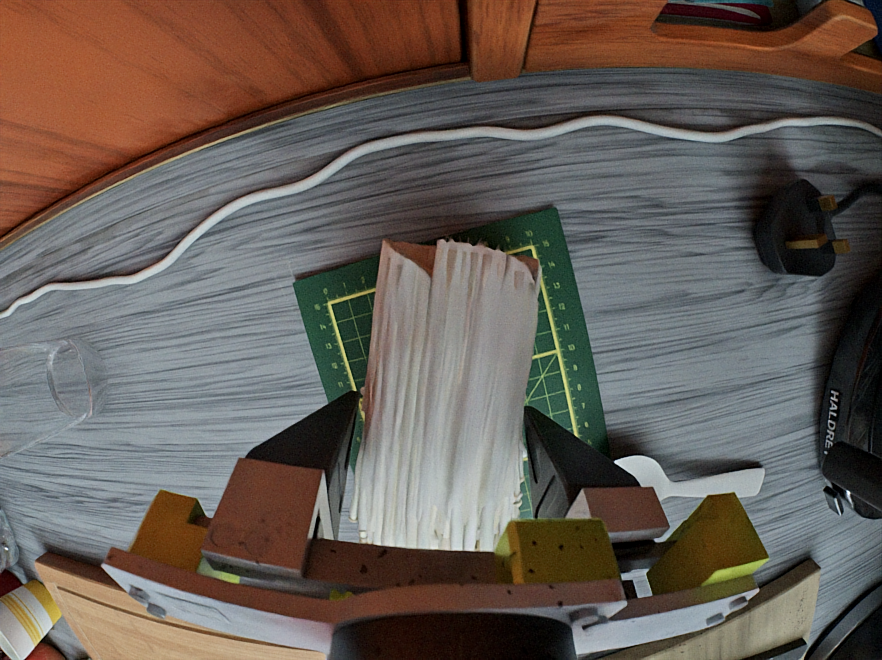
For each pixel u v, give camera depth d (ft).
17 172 0.436
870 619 0.549
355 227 0.624
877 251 0.542
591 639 0.252
